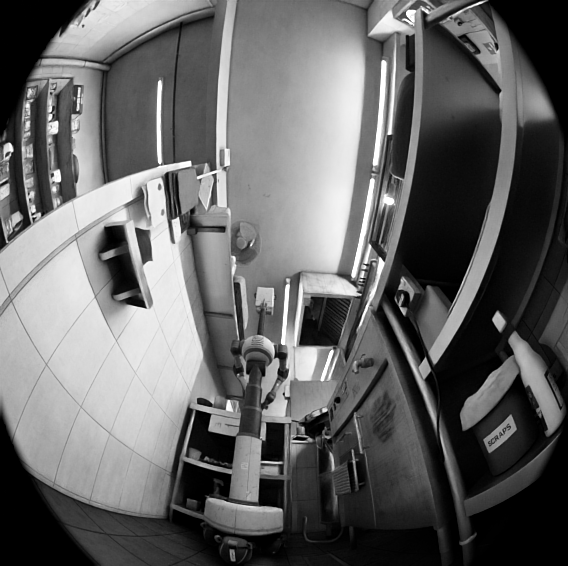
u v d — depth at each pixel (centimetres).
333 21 103.9
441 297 43.7
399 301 53.6
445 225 52.4
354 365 60.6
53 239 21.6
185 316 122.8
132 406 57.5
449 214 50.2
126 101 152.1
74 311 32.5
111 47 74.2
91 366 37.8
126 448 45.4
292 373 362.1
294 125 168.6
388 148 89.4
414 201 49.7
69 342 29.0
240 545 31.1
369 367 63.6
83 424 26.8
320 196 205.1
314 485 122.2
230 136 172.8
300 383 213.6
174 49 129.8
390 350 52.9
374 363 60.3
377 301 65.8
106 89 128.3
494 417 14.3
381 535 42.5
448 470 18.6
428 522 15.0
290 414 183.3
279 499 137.2
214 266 139.3
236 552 28.2
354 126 165.4
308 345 262.4
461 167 41.3
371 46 114.6
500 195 16.0
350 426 75.6
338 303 244.7
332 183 197.5
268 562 32.0
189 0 71.5
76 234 32.5
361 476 53.3
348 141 174.0
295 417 179.5
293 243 232.8
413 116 37.5
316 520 94.8
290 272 252.1
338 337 260.9
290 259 243.2
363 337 72.2
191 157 211.3
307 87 147.8
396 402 45.9
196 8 88.9
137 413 60.0
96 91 110.9
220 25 89.2
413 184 44.3
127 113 162.4
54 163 83.6
